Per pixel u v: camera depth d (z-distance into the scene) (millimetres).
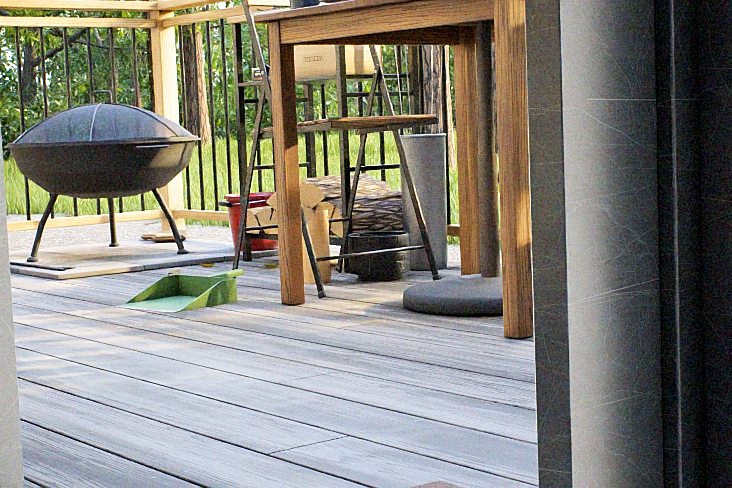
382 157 4379
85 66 47073
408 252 3809
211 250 4687
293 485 1699
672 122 562
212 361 2611
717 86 562
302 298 3368
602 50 544
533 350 2591
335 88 30780
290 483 1709
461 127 3693
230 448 1906
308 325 3019
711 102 565
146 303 3473
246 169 4428
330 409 2137
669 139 564
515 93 2675
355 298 3440
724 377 572
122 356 2709
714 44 561
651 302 570
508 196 2700
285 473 1758
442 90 4115
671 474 579
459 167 3714
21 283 4081
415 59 4124
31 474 1806
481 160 3197
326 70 4041
